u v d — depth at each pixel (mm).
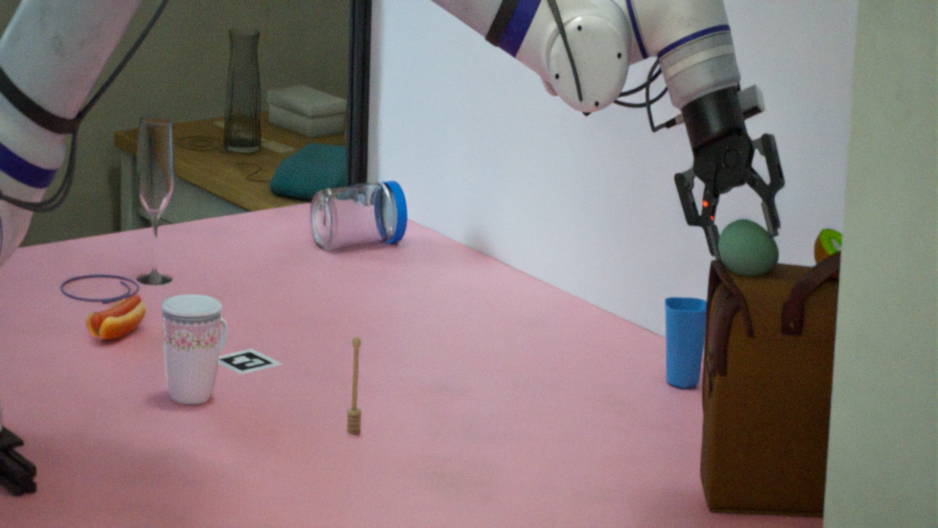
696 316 3701
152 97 5606
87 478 3298
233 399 3598
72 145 3406
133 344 3795
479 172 4304
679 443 3524
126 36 5537
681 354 3717
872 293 1706
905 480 1698
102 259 4179
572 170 4097
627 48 3129
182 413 3536
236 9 5701
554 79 3118
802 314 3237
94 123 5527
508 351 3851
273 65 5791
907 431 1692
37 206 3367
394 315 3984
